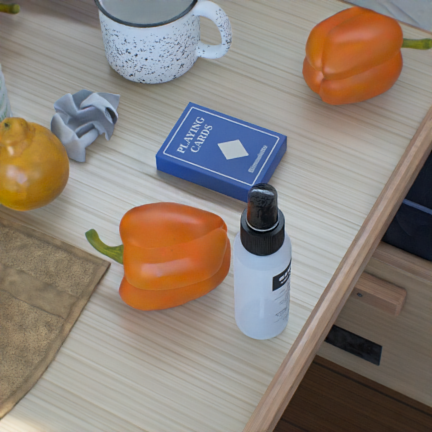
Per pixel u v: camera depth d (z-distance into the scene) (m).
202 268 0.918
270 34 1.129
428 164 1.415
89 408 0.919
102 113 1.070
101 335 0.954
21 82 1.103
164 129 1.069
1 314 0.960
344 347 1.652
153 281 0.918
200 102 1.085
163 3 1.125
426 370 1.597
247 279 0.882
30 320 0.958
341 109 1.076
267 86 1.093
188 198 1.026
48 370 0.938
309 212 1.015
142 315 0.963
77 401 0.923
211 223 0.931
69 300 0.968
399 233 1.436
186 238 0.919
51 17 1.147
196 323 0.958
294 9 1.146
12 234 1.005
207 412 0.915
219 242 0.927
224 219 1.013
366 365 1.665
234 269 0.894
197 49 1.094
